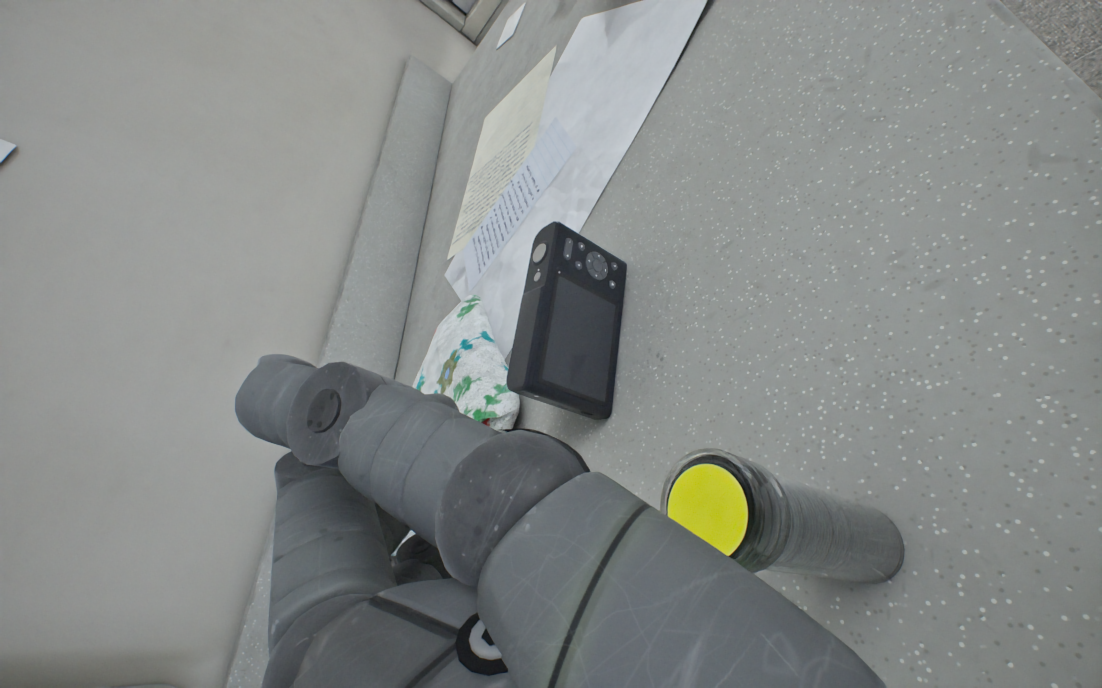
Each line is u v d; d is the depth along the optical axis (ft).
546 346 0.758
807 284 0.625
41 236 1.311
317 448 0.241
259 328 1.584
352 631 0.172
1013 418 0.427
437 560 0.421
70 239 1.350
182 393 1.374
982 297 0.475
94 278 1.350
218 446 1.379
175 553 1.226
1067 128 0.469
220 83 1.860
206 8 1.958
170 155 1.624
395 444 0.221
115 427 1.250
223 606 1.245
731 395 0.656
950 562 0.427
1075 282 0.426
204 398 1.404
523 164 1.501
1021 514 0.403
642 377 0.798
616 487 0.195
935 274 0.514
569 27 1.621
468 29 3.154
